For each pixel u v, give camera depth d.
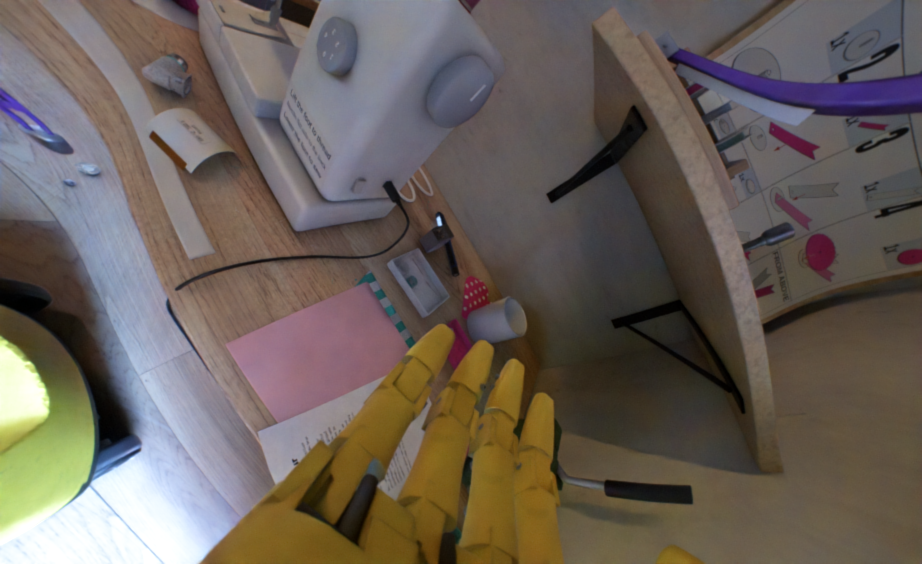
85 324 0.447
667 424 0.314
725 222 0.142
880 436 0.162
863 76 0.196
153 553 0.398
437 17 0.128
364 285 0.333
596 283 0.494
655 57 0.133
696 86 0.174
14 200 0.432
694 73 0.143
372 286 0.344
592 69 0.348
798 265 0.256
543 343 0.625
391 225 0.421
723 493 0.191
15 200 0.433
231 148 0.247
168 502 0.450
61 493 0.265
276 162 0.244
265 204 0.270
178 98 0.220
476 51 0.168
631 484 0.207
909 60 0.191
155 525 0.416
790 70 0.206
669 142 0.144
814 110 0.117
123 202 0.574
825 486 0.153
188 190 0.211
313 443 0.219
